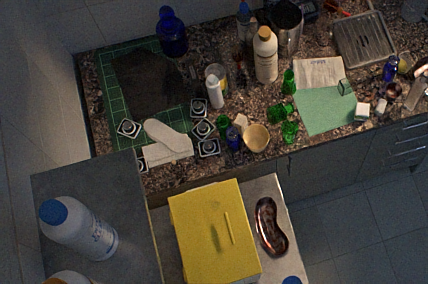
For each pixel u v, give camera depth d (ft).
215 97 5.495
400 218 8.597
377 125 5.822
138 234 3.608
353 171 7.580
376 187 8.747
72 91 5.530
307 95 5.887
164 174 5.488
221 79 5.522
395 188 8.762
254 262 4.766
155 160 5.513
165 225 5.312
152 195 5.489
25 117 3.931
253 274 4.731
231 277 4.710
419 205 8.690
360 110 5.707
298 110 5.818
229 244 4.806
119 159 3.776
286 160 6.219
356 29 6.199
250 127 5.508
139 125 5.576
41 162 4.008
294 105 5.841
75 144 5.086
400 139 6.930
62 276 2.792
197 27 6.093
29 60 4.397
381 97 5.939
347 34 6.168
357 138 6.335
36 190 3.665
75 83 5.771
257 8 6.263
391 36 6.214
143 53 5.878
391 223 8.560
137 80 5.811
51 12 5.238
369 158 7.253
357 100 5.909
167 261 5.196
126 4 5.480
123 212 3.652
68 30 5.549
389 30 6.240
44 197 3.653
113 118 5.650
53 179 3.698
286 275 5.222
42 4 5.104
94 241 3.172
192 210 4.889
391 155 7.105
